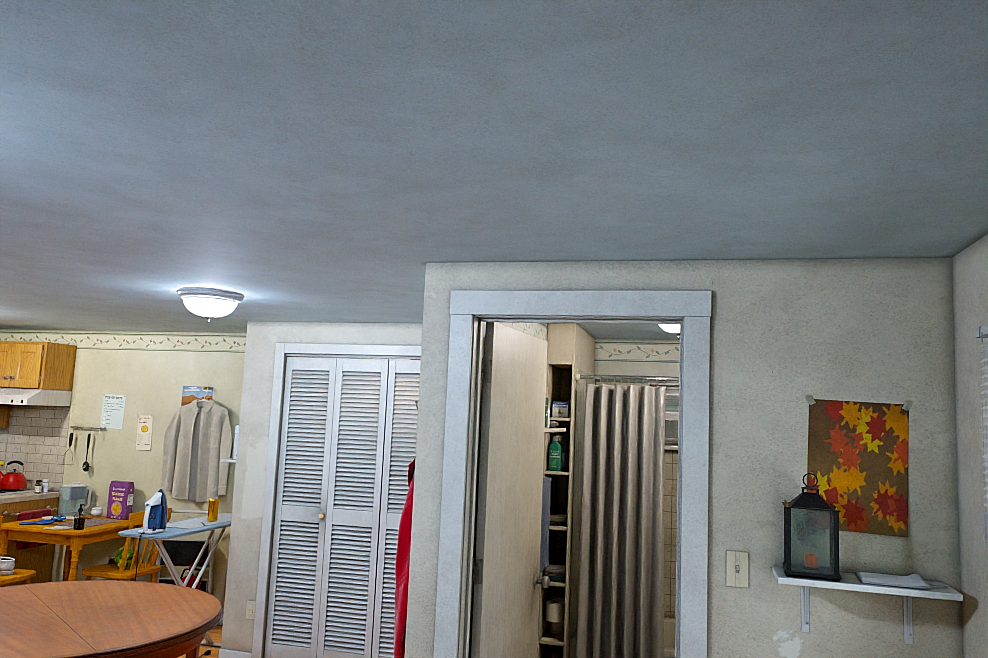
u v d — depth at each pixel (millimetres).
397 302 4158
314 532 5137
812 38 1172
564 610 4641
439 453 2925
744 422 2667
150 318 5484
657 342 5454
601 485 4549
